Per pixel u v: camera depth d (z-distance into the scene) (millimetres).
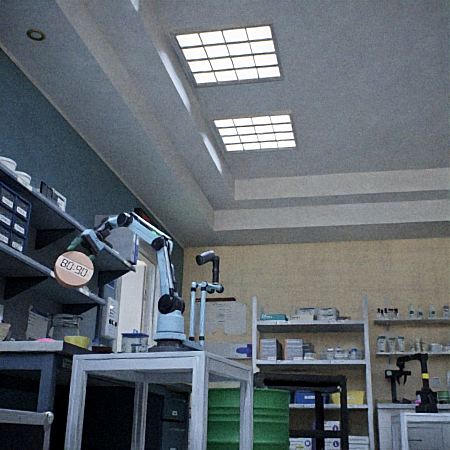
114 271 4169
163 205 5341
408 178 5496
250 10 3525
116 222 2662
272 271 6233
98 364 2163
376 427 5595
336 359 5497
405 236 6000
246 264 6308
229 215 5970
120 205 4749
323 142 5051
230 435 3677
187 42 3808
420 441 4947
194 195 5276
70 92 3626
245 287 6235
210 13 3556
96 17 3293
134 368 2110
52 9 2926
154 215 5541
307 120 4712
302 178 5687
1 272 2985
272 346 5541
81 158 4091
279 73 4063
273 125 4737
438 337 5736
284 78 4122
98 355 2171
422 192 5477
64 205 3397
